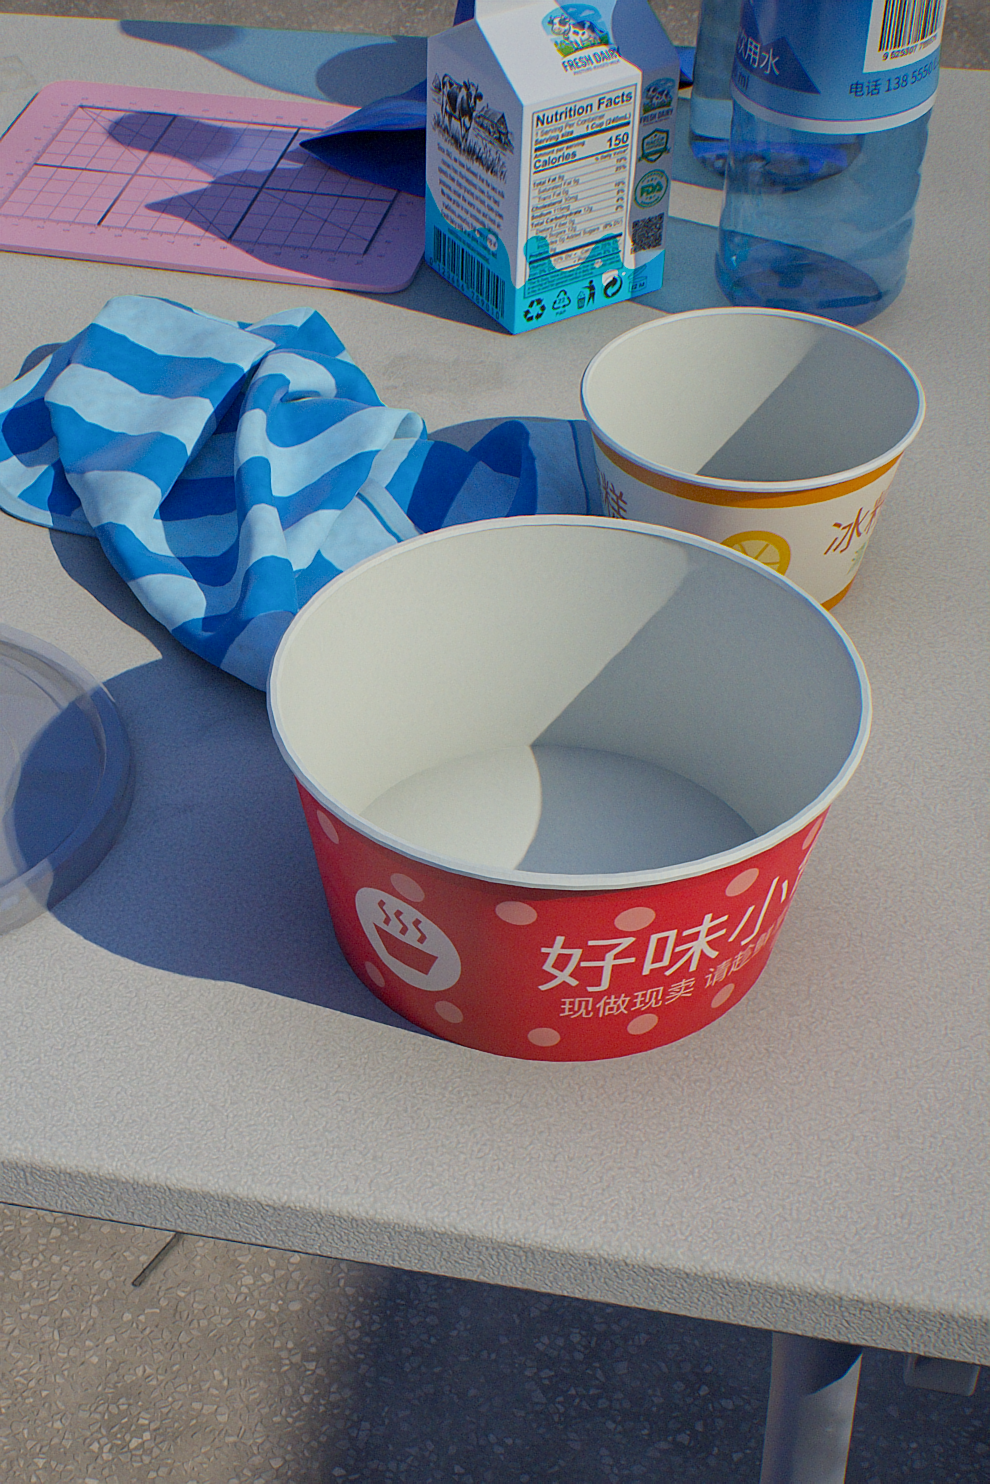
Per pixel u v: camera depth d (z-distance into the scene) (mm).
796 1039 611
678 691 665
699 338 755
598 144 823
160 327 823
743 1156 585
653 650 663
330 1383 1226
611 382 744
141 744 707
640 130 827
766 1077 602
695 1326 1239
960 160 932
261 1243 597
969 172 925
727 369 760
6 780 699
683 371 759
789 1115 593
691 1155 586
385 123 930
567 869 651
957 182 920
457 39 827
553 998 589
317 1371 1231
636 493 709
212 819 682
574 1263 573
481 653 672
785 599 628
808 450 764
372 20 2360
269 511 734
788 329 749
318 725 642
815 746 623
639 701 673
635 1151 588
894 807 671
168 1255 1289
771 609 633
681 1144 588
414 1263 587
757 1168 582
